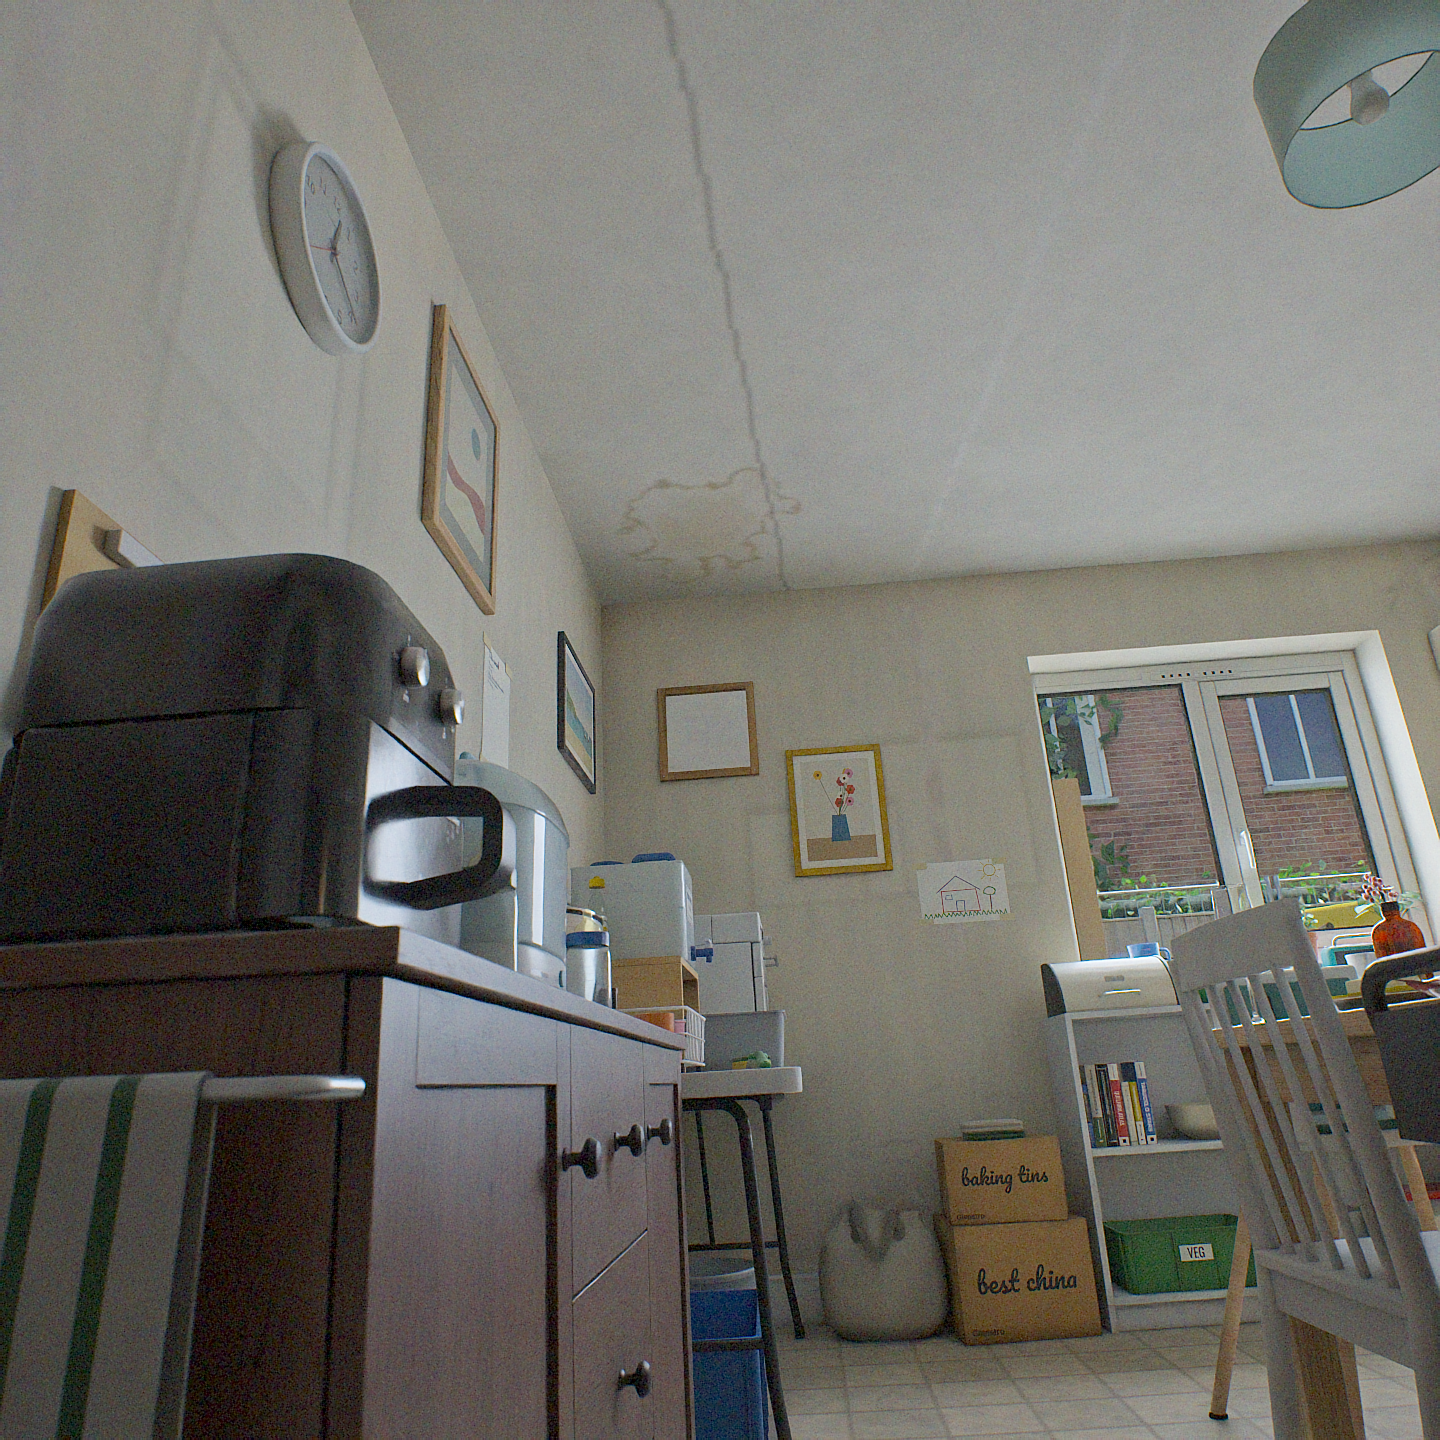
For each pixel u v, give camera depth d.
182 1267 0.444
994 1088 3.289
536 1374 0.777
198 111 1.214
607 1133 1.096
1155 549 3.789
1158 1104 3.201
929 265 2.395
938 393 2.853
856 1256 2.923
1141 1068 3.050
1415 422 3.089
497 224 2.211
